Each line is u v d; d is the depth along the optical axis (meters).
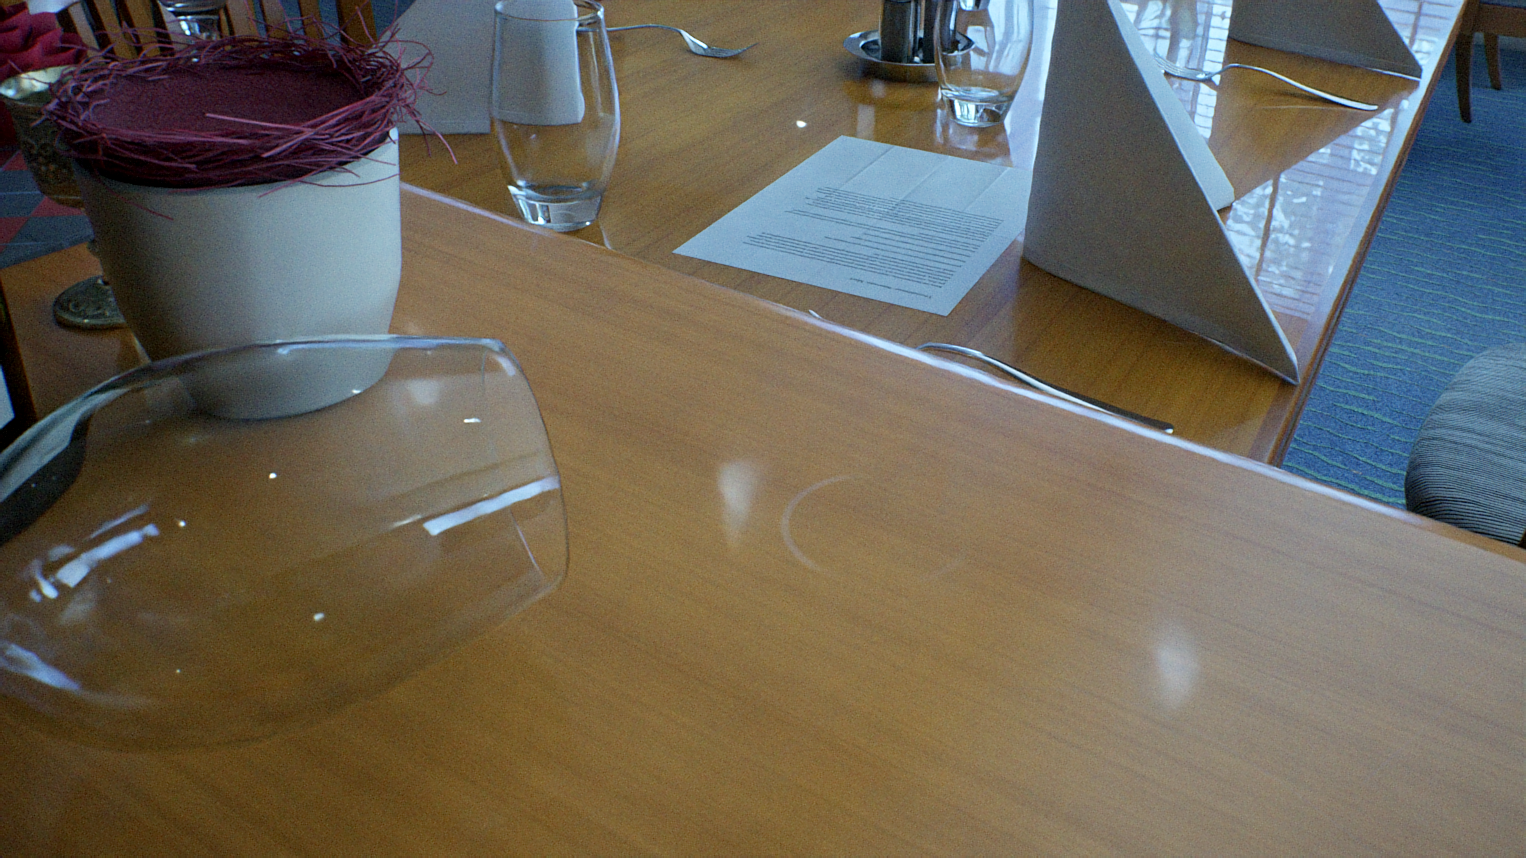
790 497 0.390
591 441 0.411
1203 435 0.658
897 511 0.387
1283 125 1.109
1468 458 1.160
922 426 0.429
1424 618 0.355
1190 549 0.377
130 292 0.388
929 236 0.861
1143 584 0.362
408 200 0.573
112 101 0.402
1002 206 0.914
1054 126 0.787
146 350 0.406
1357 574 0.371
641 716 0.308
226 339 0.390
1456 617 0.356
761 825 0.282
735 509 0.383
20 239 0.512
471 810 0.282
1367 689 0.329
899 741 0.306
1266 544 0.381
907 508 0.388
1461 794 0.300
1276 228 0.905
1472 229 2.978
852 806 0.288
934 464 0.410
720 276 0.792
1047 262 0.819
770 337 0.478
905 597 0.352
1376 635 0.348
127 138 0.364
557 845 0.275
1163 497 0.400
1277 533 0.387
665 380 0.447
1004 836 0.283
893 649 0.333
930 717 0.313
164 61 0.422
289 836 0.273
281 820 0.277
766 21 1.321
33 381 0.426
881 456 0.412
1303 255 0.866
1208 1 1.498
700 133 1.016
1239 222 0.911
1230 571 0.369
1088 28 0.748
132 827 0.273
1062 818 0.288
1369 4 1.259
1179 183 0.729
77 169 0.378
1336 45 1.293
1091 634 0.342
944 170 0.971
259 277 0.383
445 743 0.298
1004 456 0.416
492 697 0.311
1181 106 0.868
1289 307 0.795
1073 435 0.429
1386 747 0.312
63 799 0.279
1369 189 0.982
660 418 0.425
